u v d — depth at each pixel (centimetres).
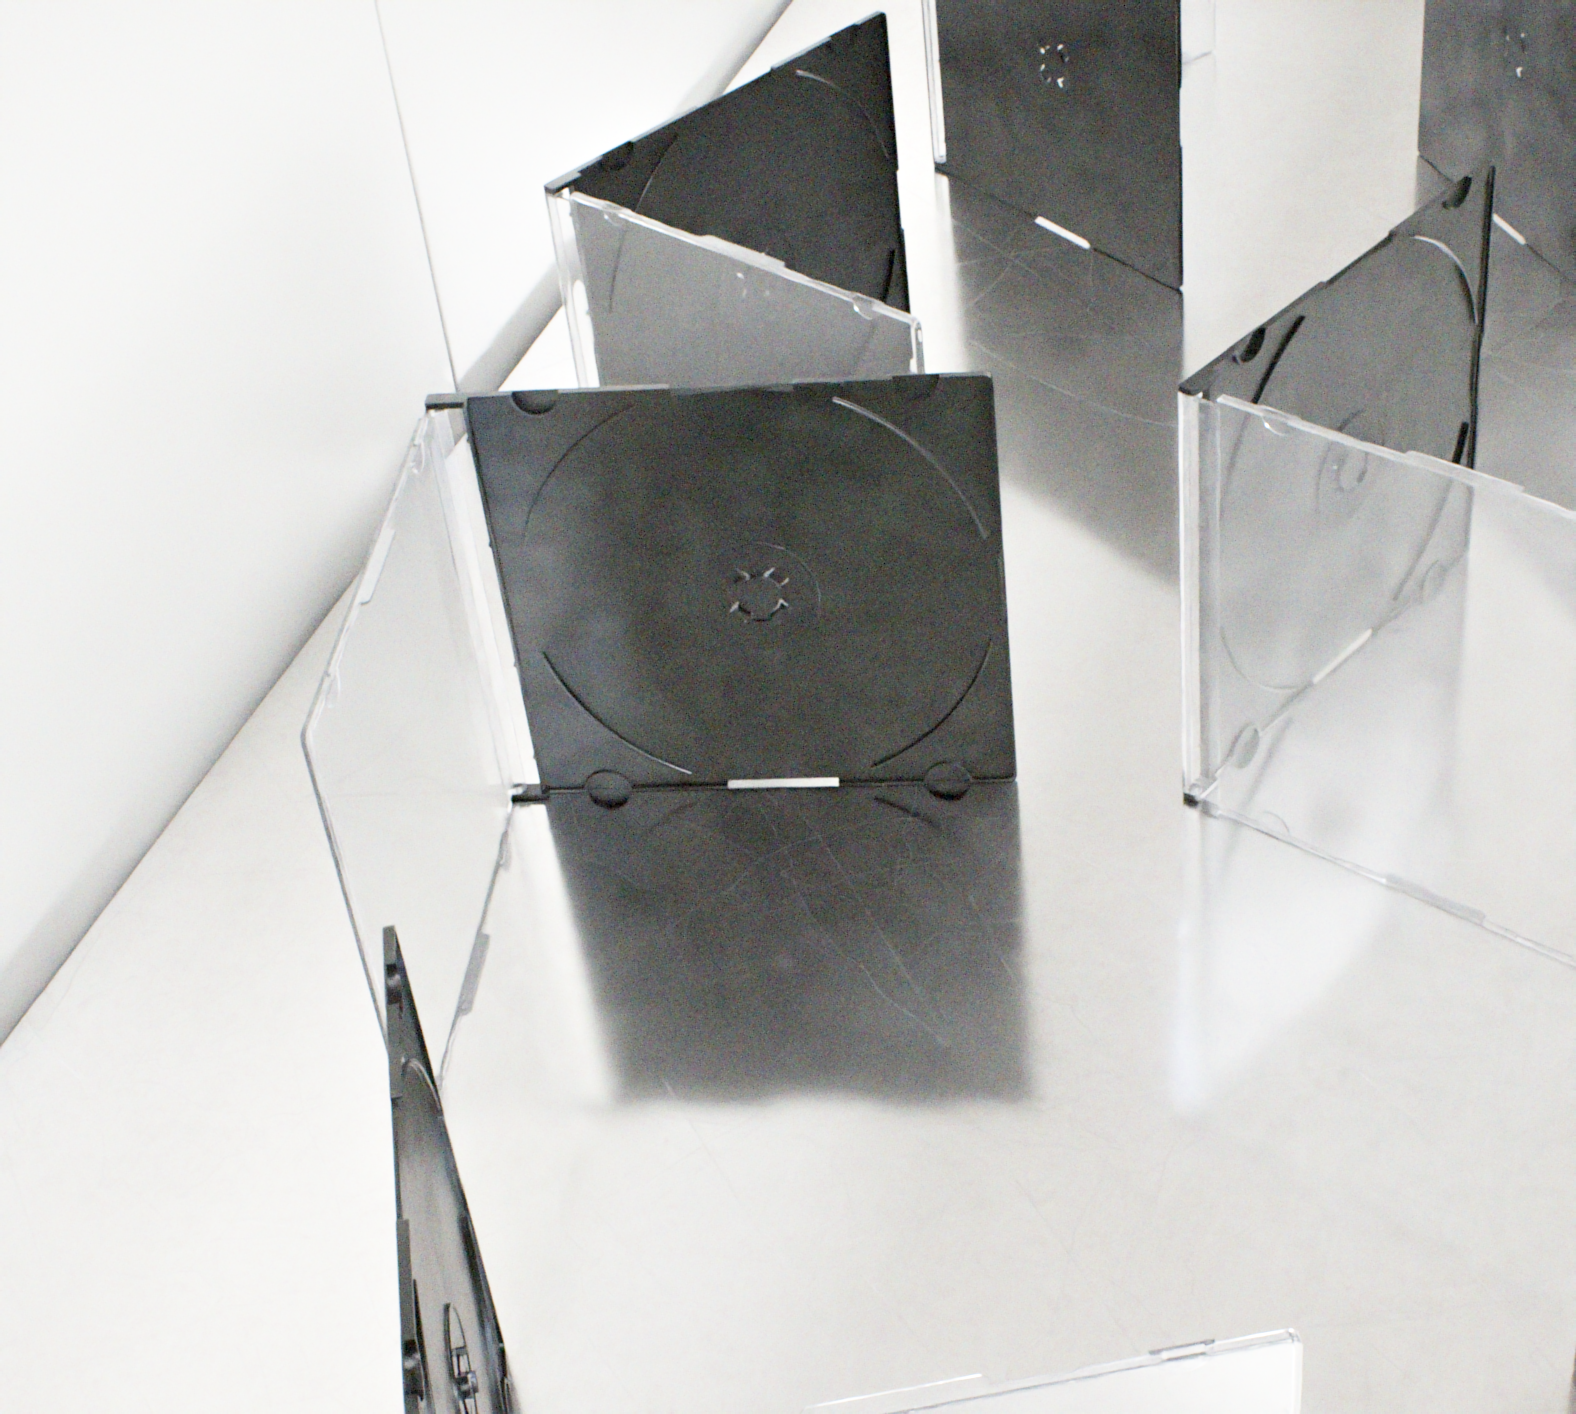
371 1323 61.4
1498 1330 58.4
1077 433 87.6
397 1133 48.2
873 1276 61.1
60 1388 60.7
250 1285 62.6
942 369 91.5
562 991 69.3
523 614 71.8
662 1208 63.3
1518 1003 65.9
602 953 70.3
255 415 79.3
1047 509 84.4
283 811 76.1
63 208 68.9
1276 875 70.3
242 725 80.9
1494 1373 57.5
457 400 67.3
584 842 73.9
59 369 69.6
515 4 92.3
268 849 74.9
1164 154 91.3
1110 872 71.0
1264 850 71.1
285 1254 63.2
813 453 68.0
